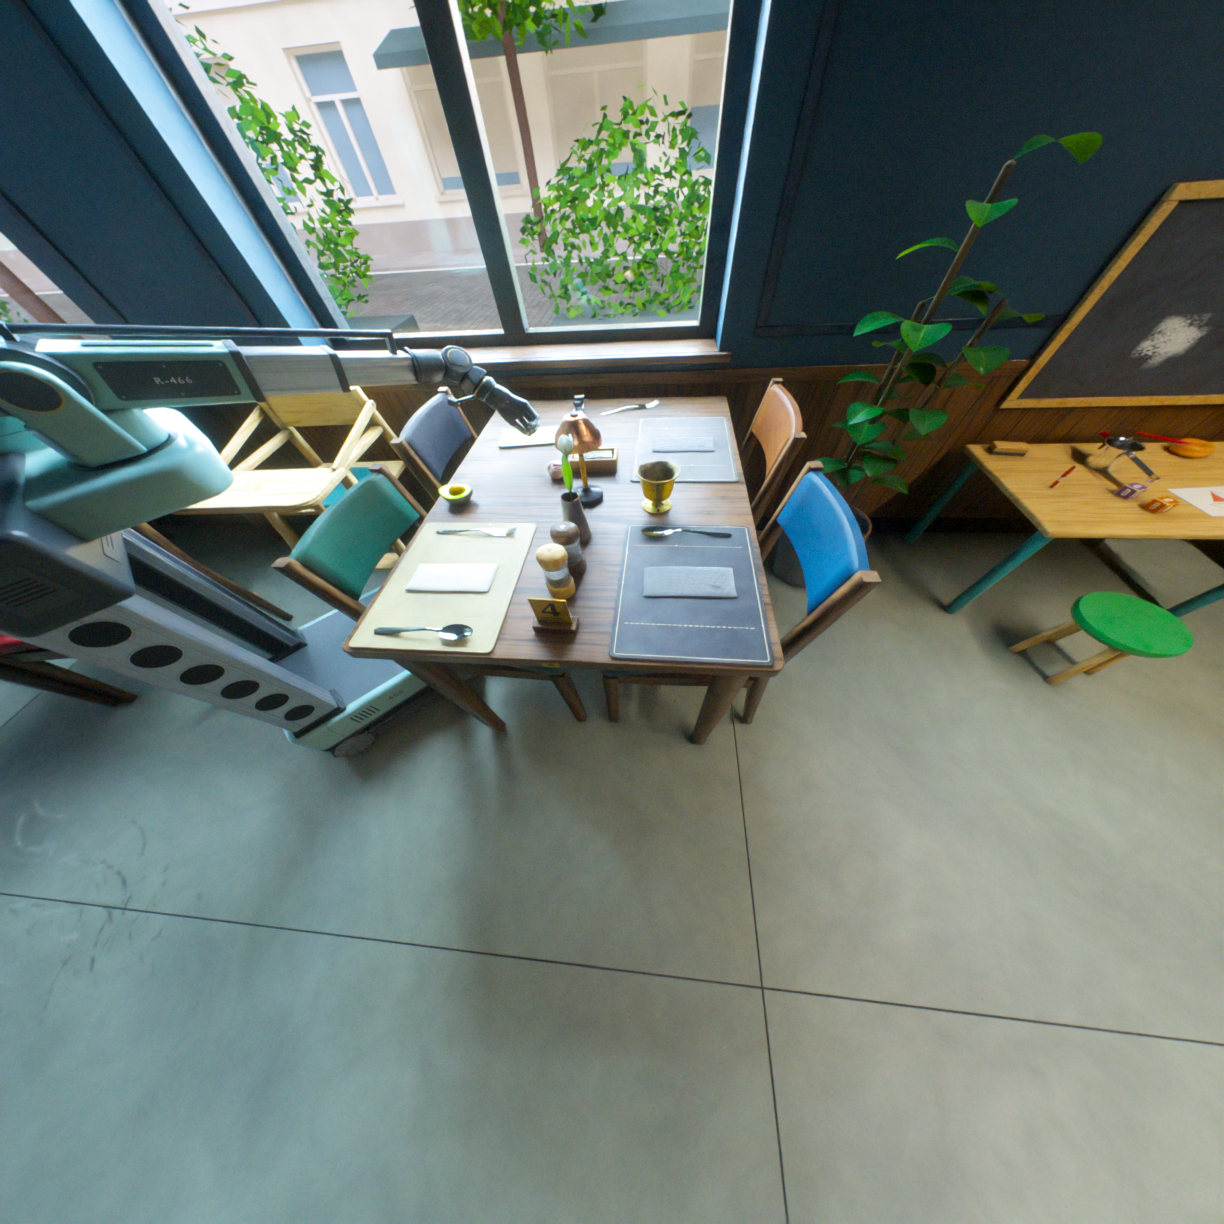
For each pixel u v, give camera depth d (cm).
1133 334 112.5
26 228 112.1
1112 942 90.5
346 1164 76.4
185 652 76.9
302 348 75.6
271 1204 73.9
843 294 110.8
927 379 98.7
